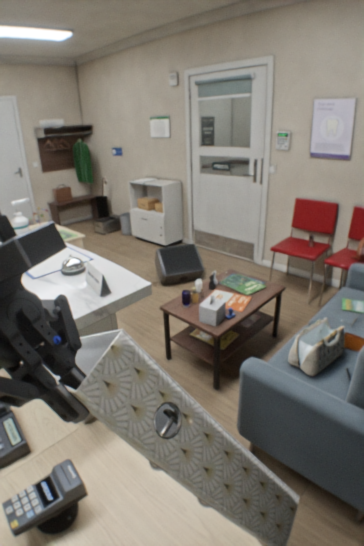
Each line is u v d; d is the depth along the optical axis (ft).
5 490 2.462
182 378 7.031
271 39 9.330
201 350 6.972
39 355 0.855
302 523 4.167
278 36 9.151
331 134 9.090
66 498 2.158
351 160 8.980
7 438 2.798
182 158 13.505
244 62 10.176
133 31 12.148
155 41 12.427
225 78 10.779
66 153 17.602
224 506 0.990
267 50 9.544
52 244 0.751
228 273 8.474
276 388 4.170
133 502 2.398
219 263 12.722
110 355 0.912
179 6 9.602
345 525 4.057
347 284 7.632
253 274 11.685
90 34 12.096
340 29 7.926
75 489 2.185
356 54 7.901
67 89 16.637
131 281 3.333
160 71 12.782
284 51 9.201
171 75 12.333
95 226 16.995
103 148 17.196
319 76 8.781
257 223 11.973
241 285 7.738
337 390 4.625
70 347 0.972
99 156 17.692
